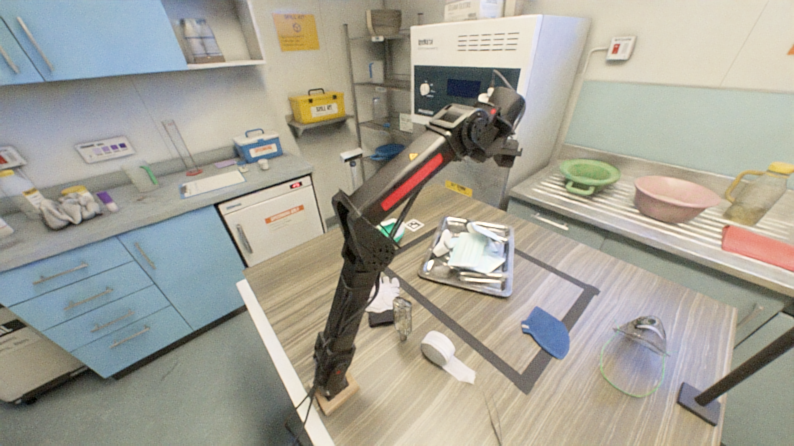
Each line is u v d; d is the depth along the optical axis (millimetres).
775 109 997
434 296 805
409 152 406
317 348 529
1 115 1187
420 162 389
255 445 1232
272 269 928
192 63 1468
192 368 1545
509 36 1053
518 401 563
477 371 617
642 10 1148
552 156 1675
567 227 1215
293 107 1950
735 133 1094
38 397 1432
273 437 1256
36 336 1287
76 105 1323
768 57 964
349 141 2475
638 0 1144
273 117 1959
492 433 518
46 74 1040
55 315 1170
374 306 758
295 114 1978
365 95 2389
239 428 1290
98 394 1438
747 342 906
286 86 1931
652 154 1316
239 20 1599
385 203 391
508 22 1035
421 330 711
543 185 1373
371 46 2236
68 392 1450
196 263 1482
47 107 1265
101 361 1363
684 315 719
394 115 2603
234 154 1871
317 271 912
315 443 517
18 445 1251
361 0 2030
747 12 958
